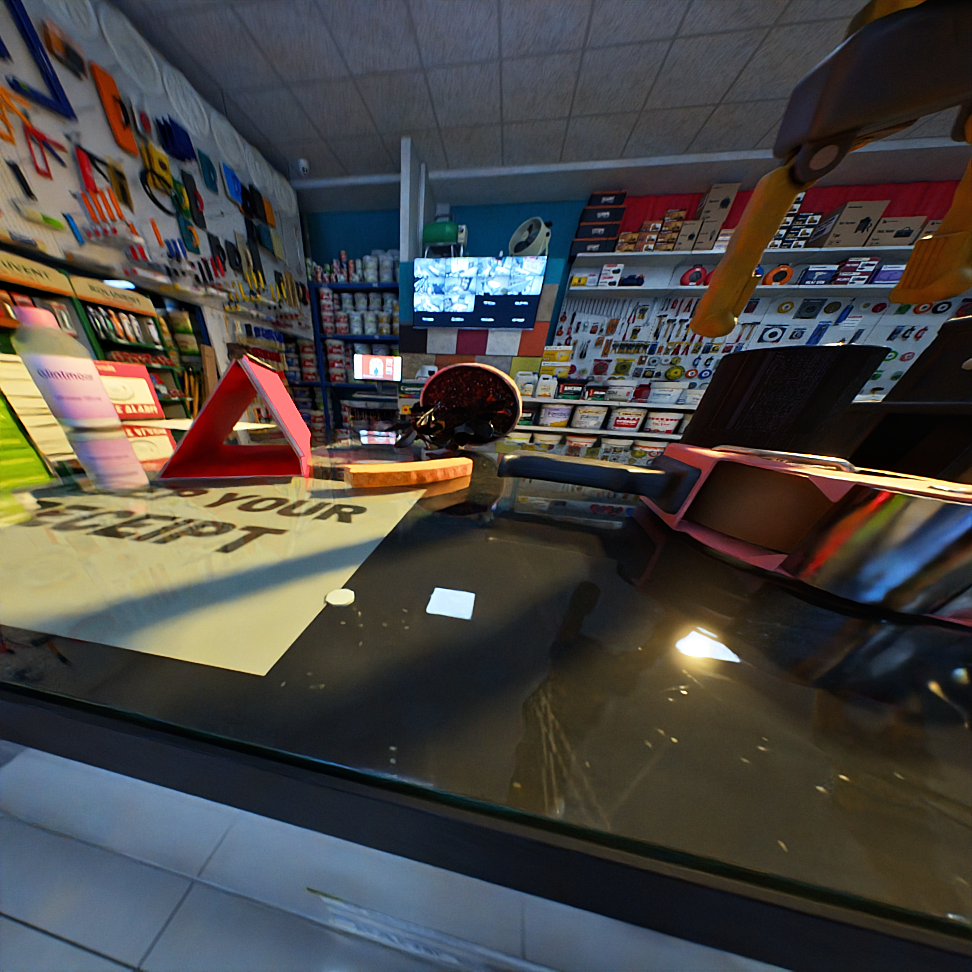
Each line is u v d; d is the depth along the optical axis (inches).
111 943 19.95
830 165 5.90
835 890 2.11
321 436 23.16
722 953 6.48
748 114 105.20
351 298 176.91
